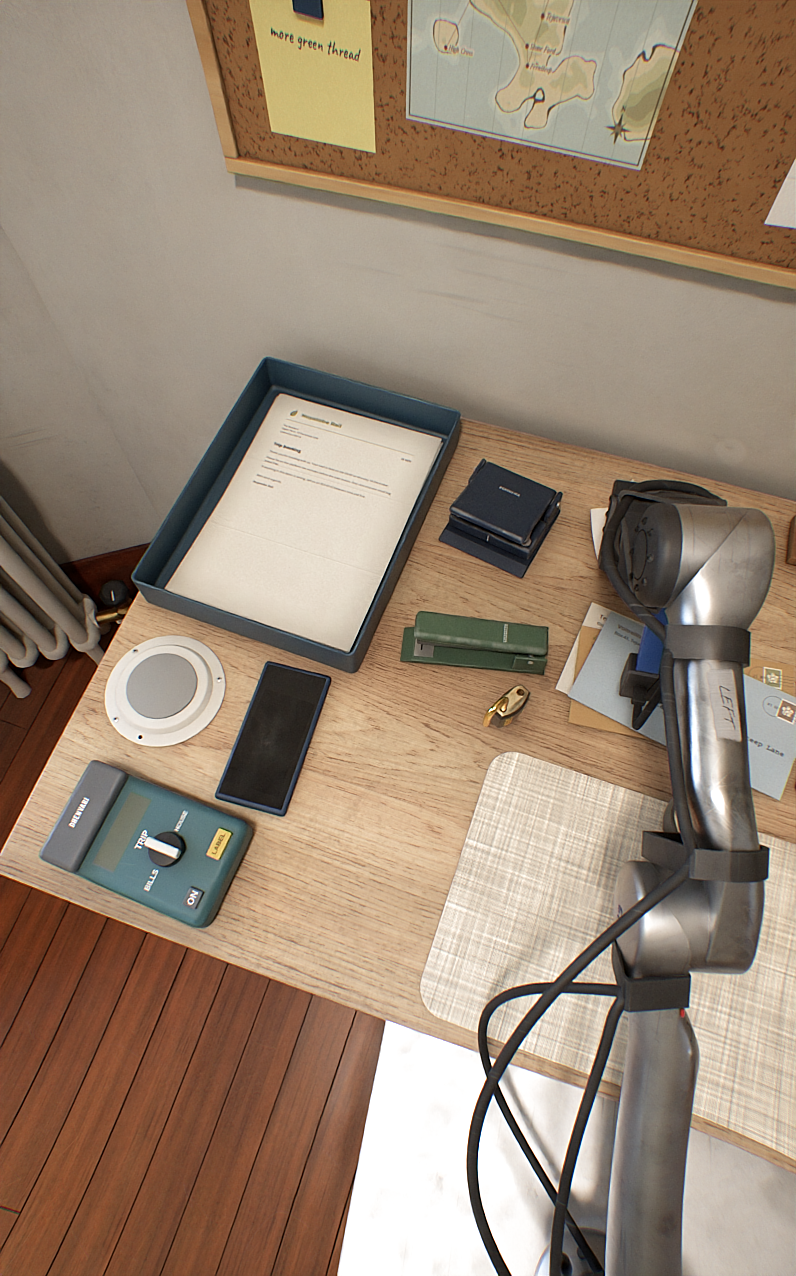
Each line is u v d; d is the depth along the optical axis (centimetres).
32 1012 131.5
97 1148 123.0
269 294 85.4
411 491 84.7
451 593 80.4
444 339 83.1
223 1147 122.8
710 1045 62.0
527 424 90.8
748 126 54.5
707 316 70.1
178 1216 119.2
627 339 75.4
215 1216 119.1
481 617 79.1
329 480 85.5
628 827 69.6
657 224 62.4
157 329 96.8
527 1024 41.8
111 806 67.4
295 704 74.3
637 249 64.4
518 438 88.9
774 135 54.6
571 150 59.2
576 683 74.8
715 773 40.7
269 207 74.8
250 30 59.8
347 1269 62.7
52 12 66.8
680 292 68.8
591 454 87.8
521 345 80.4
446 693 75.6
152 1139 123.3
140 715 73.9
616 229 64.0
